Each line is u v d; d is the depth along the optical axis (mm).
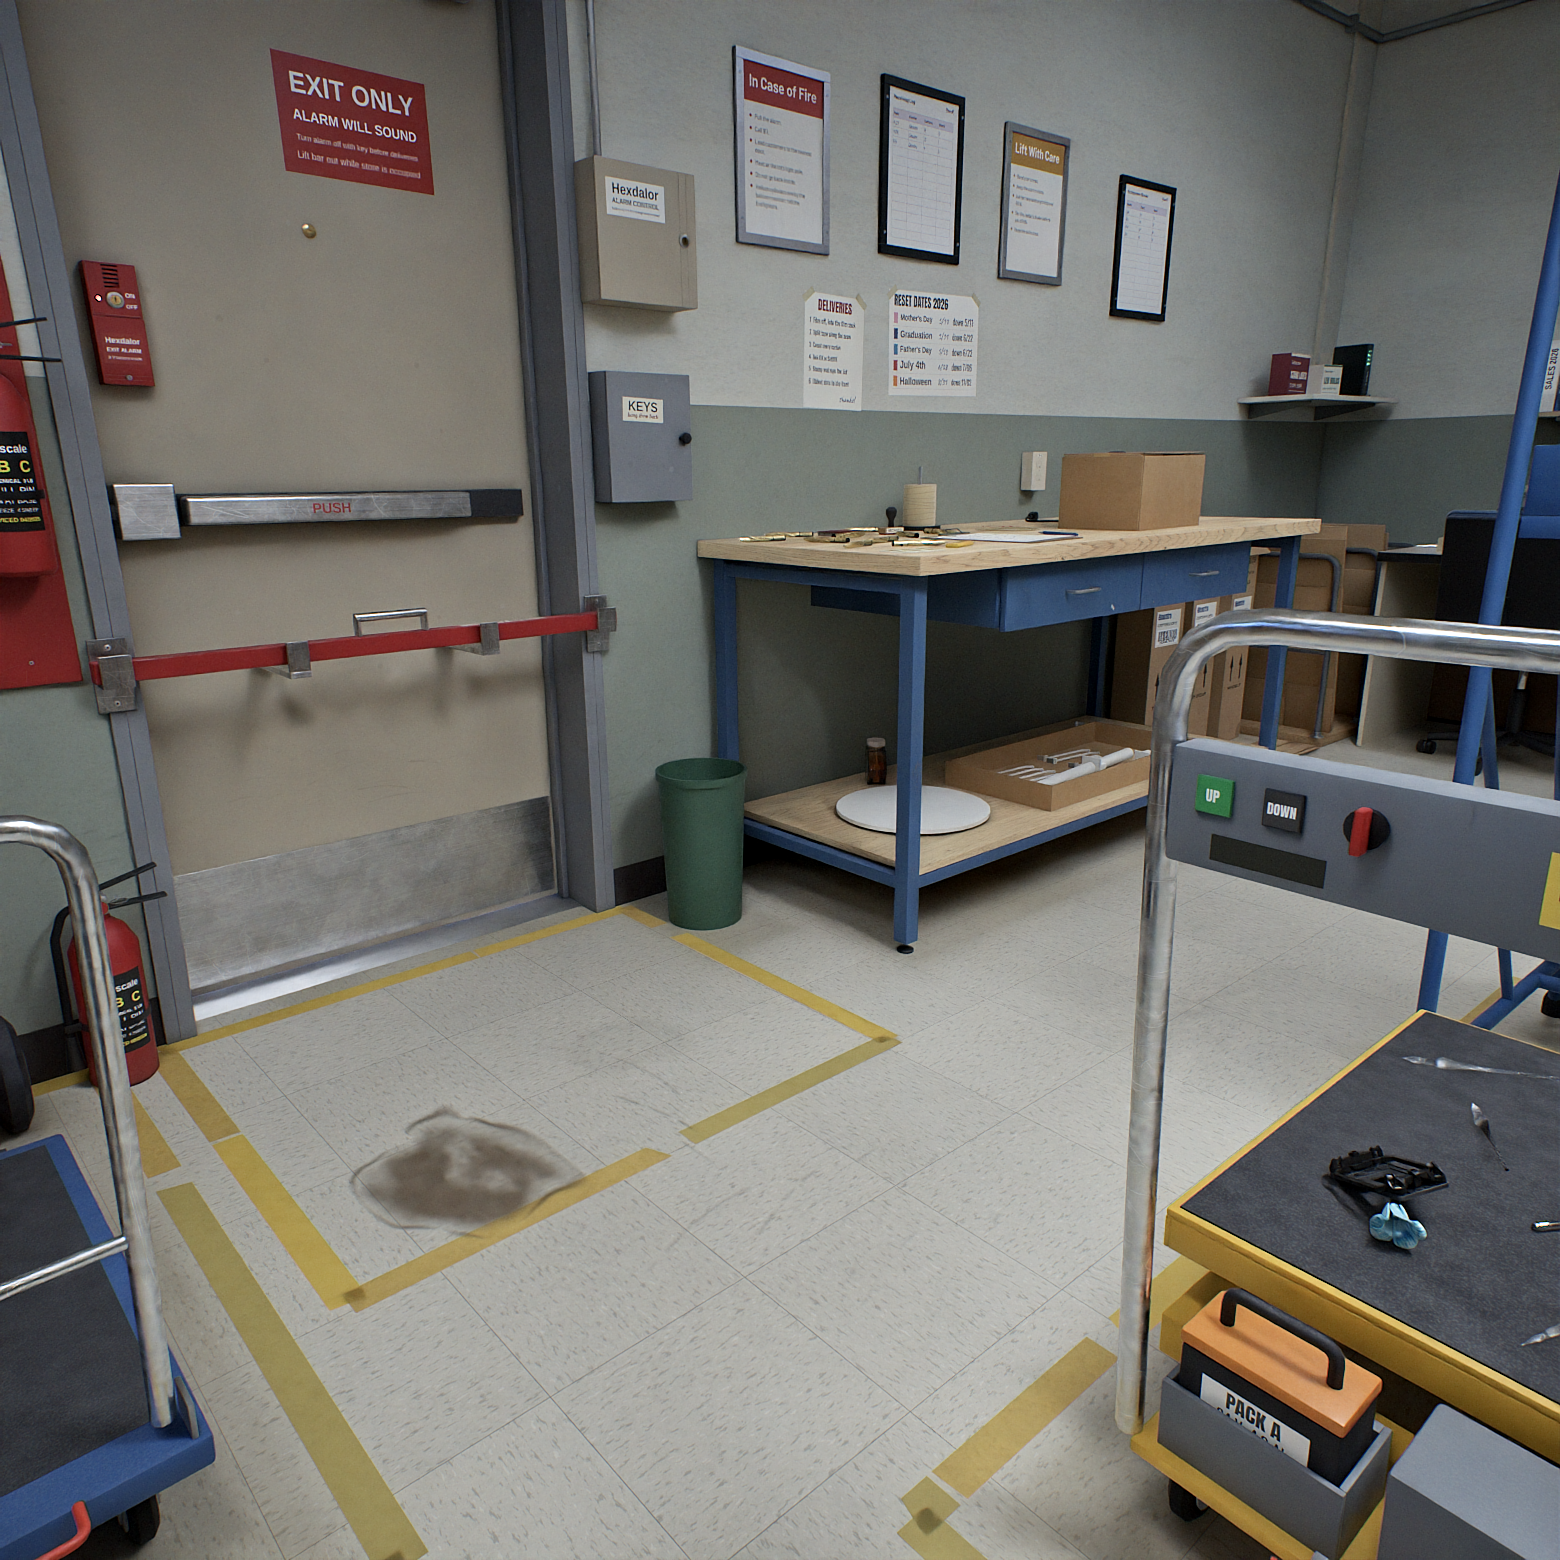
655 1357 1435
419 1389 1393
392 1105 2001
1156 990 1003
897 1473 1272
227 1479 1279
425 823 2658
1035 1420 1339
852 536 2871
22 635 1934
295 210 2228
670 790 2650
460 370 2503
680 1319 1497
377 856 2596
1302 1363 1062
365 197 2307
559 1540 1199
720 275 2724
